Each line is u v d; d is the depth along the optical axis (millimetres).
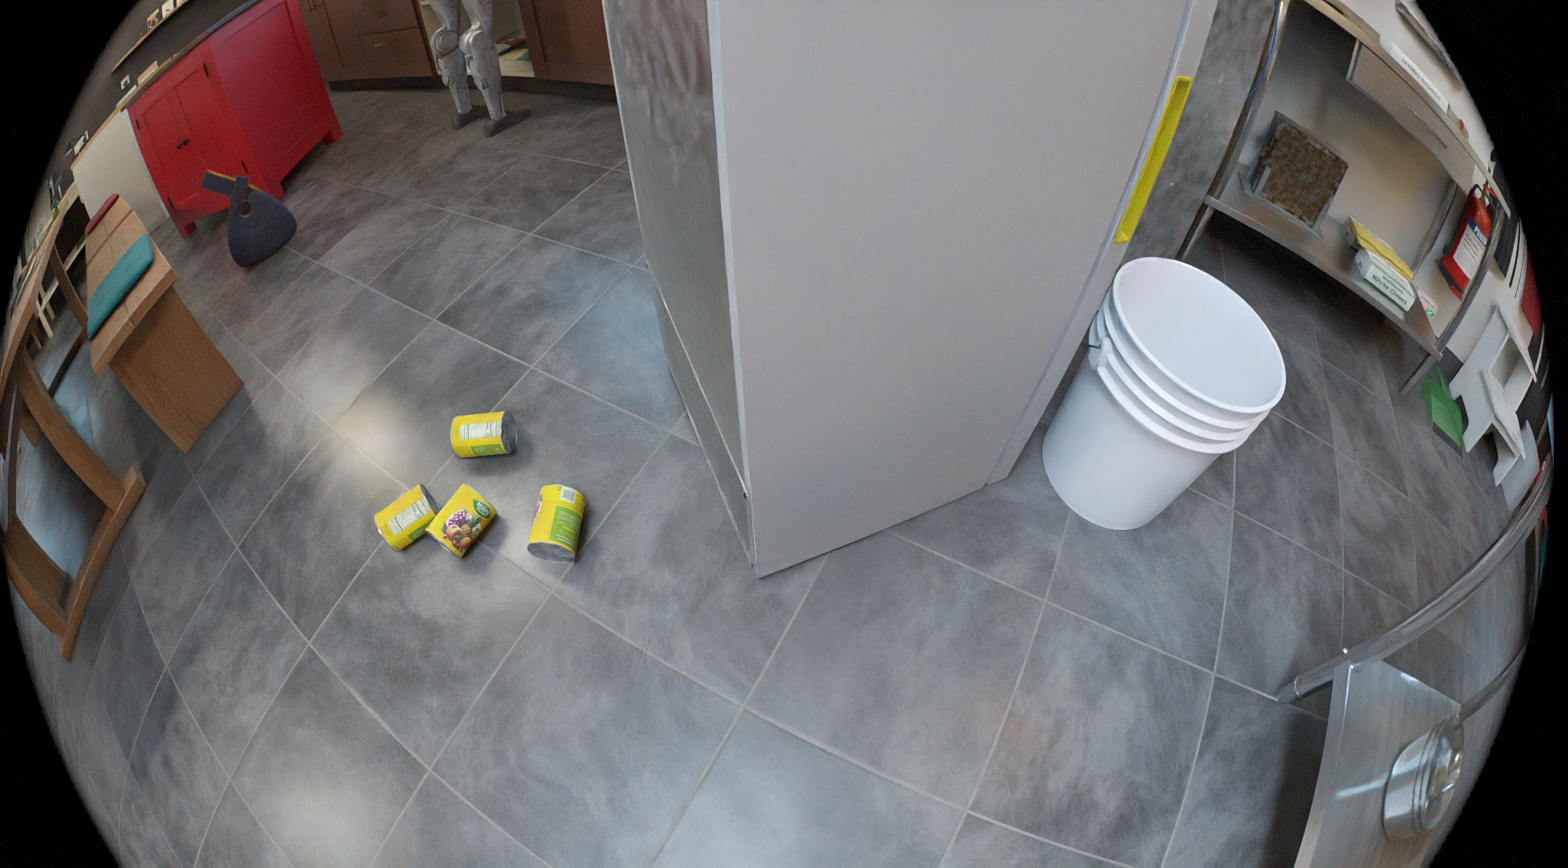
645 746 747
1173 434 694
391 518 860
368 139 1911
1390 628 489
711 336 577
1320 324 1262
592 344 1169
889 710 775
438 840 644
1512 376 805
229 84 1217
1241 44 678
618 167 1574
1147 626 823
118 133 1269
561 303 1242
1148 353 659
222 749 656
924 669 807
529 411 1074
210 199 1578
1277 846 571
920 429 701
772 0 260
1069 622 837
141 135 1167
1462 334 1039
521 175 1583
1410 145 840
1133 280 798
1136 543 908
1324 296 1345
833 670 810
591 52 1650
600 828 678
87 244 1107
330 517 939
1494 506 862
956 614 853
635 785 715
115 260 877
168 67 971
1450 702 451
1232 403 783
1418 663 684
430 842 641
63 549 813
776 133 330
